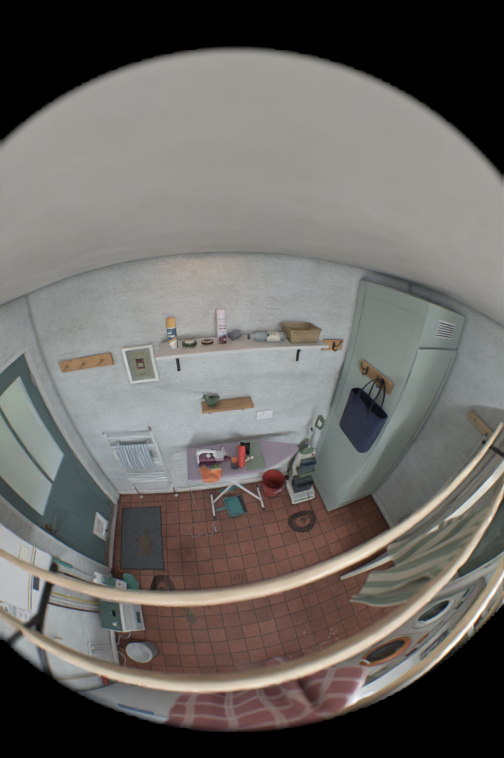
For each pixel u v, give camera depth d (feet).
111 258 1.984
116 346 4.208
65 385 4.379
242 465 5.333
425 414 4.495
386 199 0.270
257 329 4.659
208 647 2.738
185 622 3.457
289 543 5.868
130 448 5.564
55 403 4.280
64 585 0.370
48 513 3.057
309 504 7.111
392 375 3.862
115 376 4.594
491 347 2.223
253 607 4.011
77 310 3.529
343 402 5.869
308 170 0.249
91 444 5.606
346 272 4.156
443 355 3.283
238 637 3.098
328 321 4.834
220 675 0.183
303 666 0.178
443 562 0.358
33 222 0.239
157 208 0.515
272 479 7.906
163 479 6.725
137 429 5.598
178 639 2.879
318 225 0.768
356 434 4.646
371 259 1.735
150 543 5.698
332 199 0.390
